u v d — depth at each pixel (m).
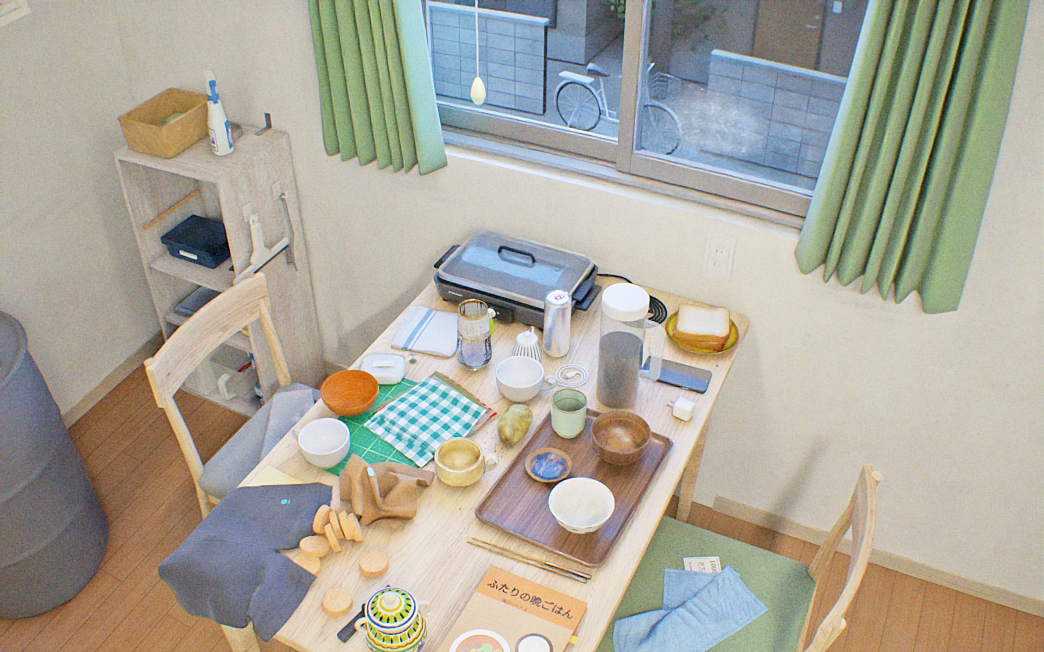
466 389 1.912
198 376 2.865
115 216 2.756
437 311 2.103
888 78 1.612
